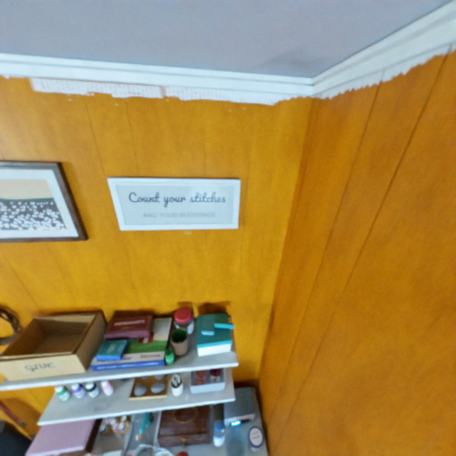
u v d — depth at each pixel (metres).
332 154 0.456
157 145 0.543
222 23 0.270
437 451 0.257
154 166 0.568
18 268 0.678
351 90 0.392
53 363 0.645
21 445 0.999
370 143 0.350
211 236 0.704
